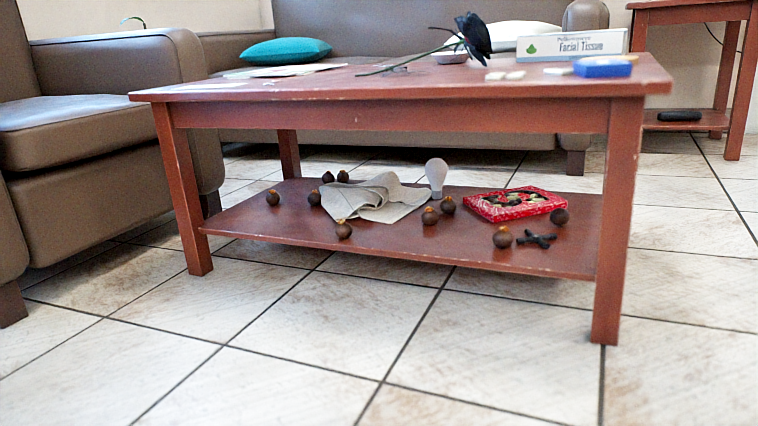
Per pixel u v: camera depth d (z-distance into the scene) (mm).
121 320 1087
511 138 1857
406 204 1261
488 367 851
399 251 1017
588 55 1054
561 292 1065
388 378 842
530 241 1007
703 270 1112
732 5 1723
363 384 833
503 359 868
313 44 2324
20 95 1609
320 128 978
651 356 848
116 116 1239
